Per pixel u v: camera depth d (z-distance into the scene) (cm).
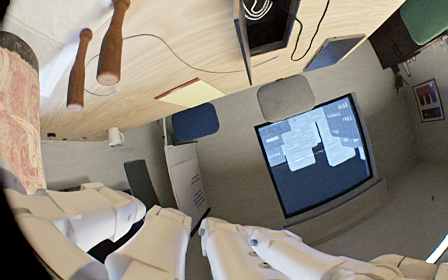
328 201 186.7
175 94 54.5
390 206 131.0
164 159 157.9
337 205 168.1
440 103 123.8
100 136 63.3
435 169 123.1
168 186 143.1
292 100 113.5
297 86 116.0
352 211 161.3
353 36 50.5
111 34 10.7
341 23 41.1
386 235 90.1
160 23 21.7
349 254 93.9
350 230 132.2
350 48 61.7
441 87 118.5
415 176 148.9
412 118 192.0
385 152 186.1
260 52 48.3
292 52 54.6
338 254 101.6
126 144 104.3
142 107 53.9
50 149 25.8
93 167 58.9
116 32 11.3
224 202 176.9
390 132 191.3
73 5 6.9
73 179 37.3
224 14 26.5
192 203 132.8
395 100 200.4
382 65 205.6
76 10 7.9
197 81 51.1
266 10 45.8
